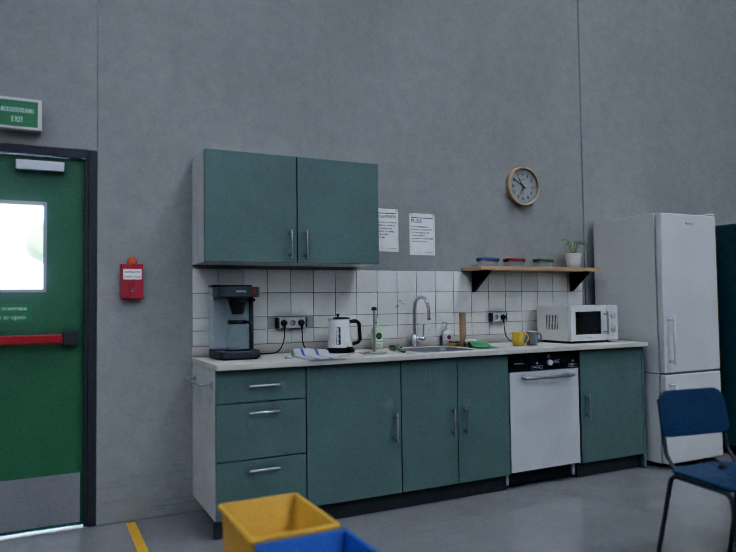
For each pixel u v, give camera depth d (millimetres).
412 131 4691
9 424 3524
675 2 5999
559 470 4514
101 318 3722
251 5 4198
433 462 3975
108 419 3715
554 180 5263
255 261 3795
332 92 4425
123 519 3728
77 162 3729
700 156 6060
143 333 3819
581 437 4512
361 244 4103
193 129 3999
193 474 3874
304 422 3620
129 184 3821
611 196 5535
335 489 3685
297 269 4259
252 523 2363
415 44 4734
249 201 3794
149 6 3915
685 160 5966
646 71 5790
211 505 3476
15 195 3584
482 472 4131
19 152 3574
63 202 3688
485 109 4988
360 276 4449
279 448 3550
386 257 4553
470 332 4829
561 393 4450
